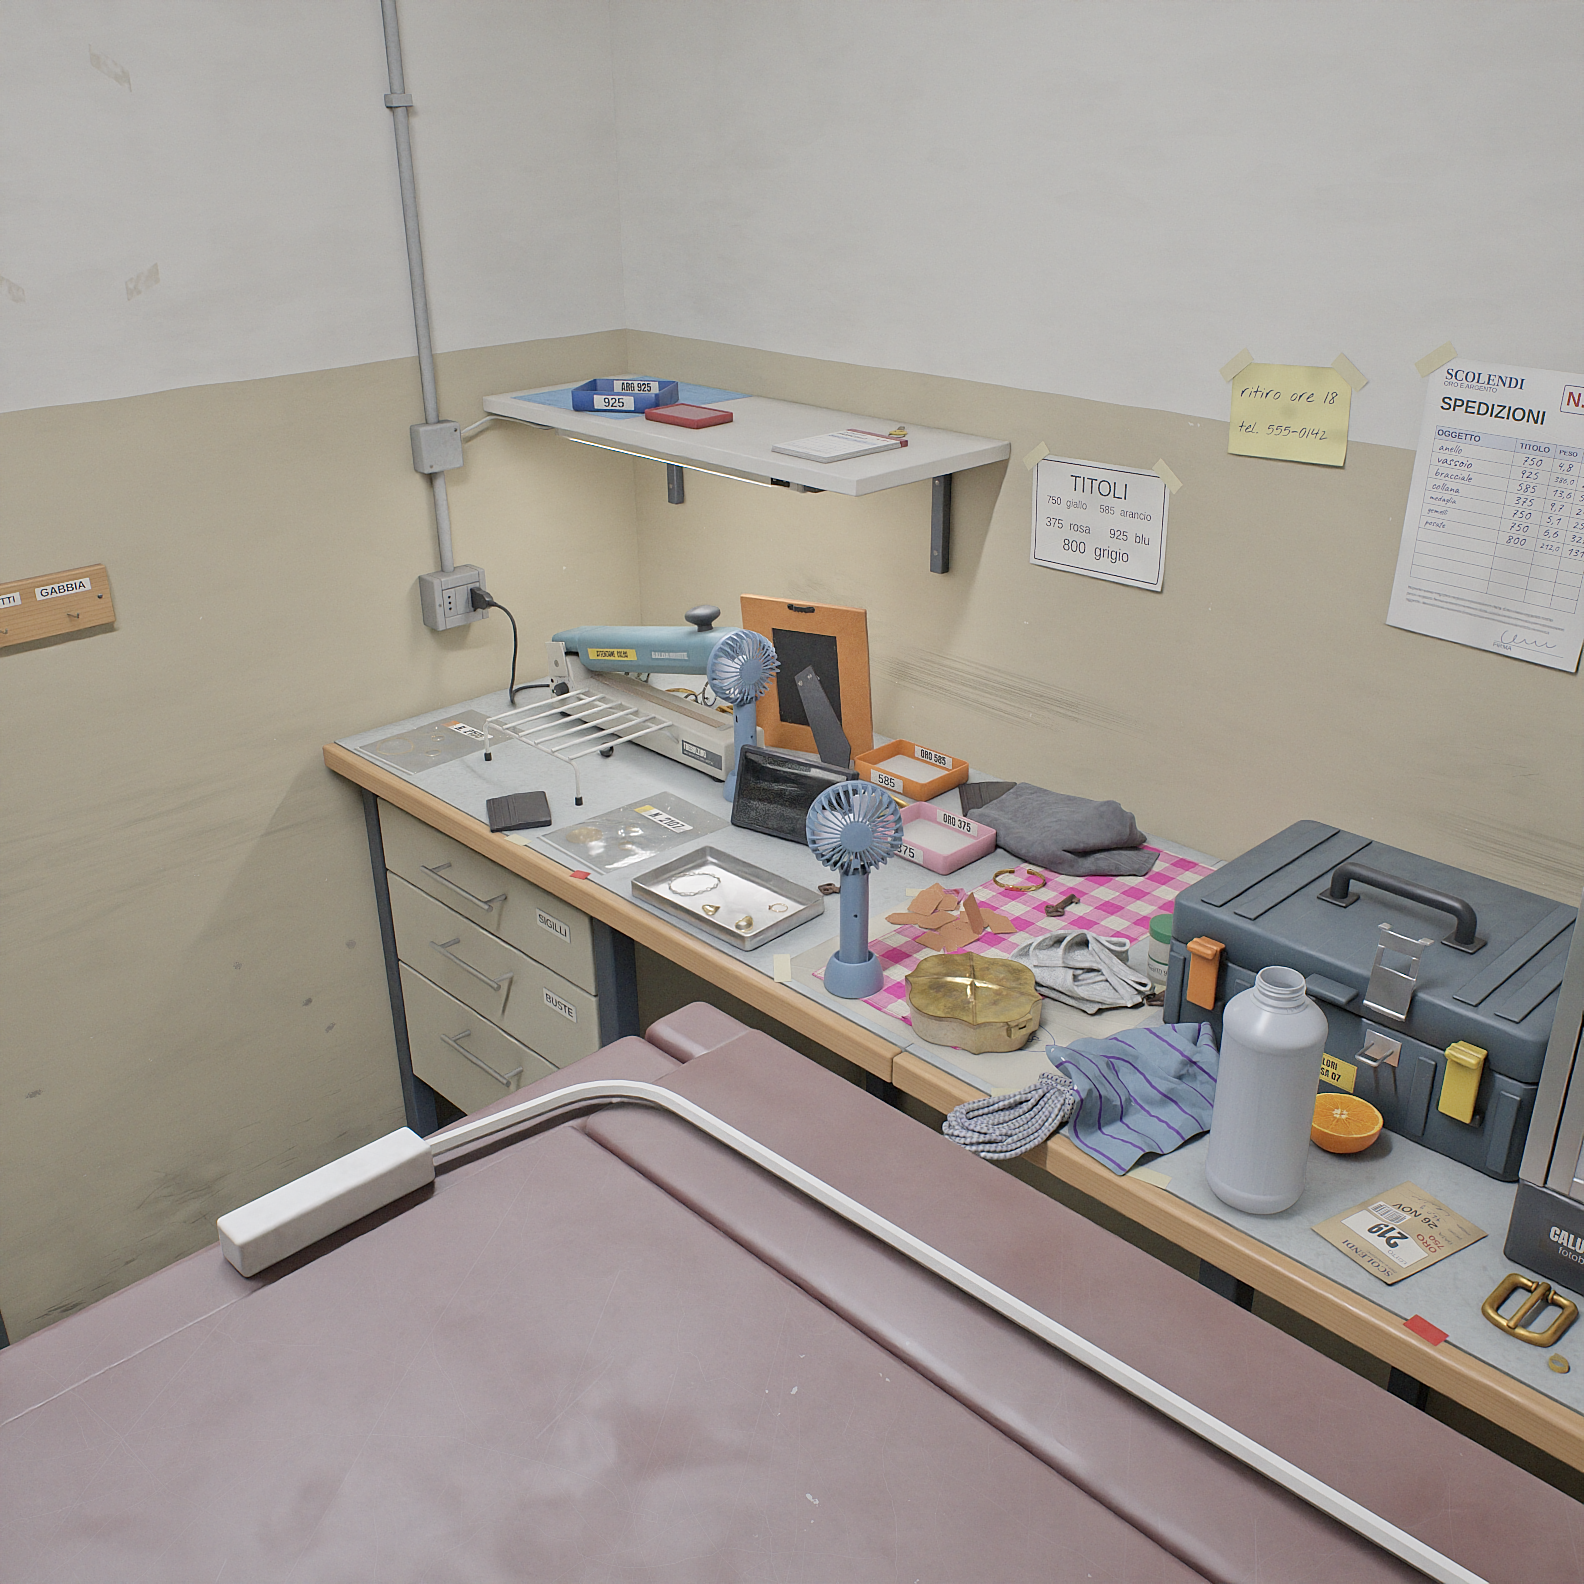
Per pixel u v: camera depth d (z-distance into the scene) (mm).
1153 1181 1421
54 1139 2282
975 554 2174
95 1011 2269
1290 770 1911
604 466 2627
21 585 2008
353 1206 474
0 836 2099
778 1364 423
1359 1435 399
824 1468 391
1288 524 1815
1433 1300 1280
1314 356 1732
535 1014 2247
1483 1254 1329
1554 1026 1228
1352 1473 388
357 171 2177
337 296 2210
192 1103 2427
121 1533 375
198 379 2106
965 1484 386
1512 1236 1310
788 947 1812
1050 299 1960
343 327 2230
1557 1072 1237
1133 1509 380
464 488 2448
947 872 1969
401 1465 393
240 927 2396
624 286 2547
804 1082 542
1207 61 1721
